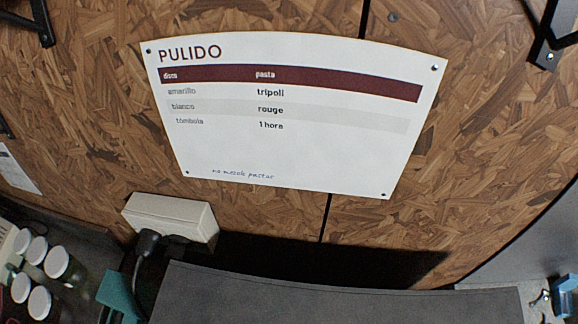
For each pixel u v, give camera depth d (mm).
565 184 185
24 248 339
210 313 202
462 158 191
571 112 123
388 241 312
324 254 359
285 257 382
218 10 122
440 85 145
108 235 413
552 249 291
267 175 235
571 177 175
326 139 194
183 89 168
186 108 182
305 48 139
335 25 127
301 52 141
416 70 138
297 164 220
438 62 130
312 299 219
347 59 141
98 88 167
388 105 163
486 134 167
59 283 386
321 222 293
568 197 191
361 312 211
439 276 399
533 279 406
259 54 144
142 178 267
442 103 156
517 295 212
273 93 167
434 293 222
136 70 156
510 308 202
